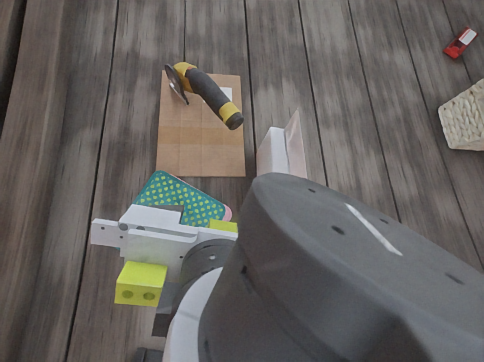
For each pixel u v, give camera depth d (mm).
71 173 485
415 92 697
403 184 596
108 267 443
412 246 55
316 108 628
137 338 417
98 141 514
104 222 174
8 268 381
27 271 401
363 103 657
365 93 669
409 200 584
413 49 750
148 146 526
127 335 417
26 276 399
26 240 400
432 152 639
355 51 713
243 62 637
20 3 545
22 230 398
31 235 410
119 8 628
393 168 606
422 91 703
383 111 658
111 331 415
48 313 411
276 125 592
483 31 814
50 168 463
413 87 701
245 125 579
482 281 50
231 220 504
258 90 617
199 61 617
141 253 162
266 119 593
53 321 409
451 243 565
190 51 622
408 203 581
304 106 623
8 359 371
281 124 595
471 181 628
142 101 558
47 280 425
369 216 66
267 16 702
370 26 753
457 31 800
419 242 61
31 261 410
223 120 441
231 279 54
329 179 569
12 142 438
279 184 59
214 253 147
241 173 536
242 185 532
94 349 405
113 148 513
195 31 645
